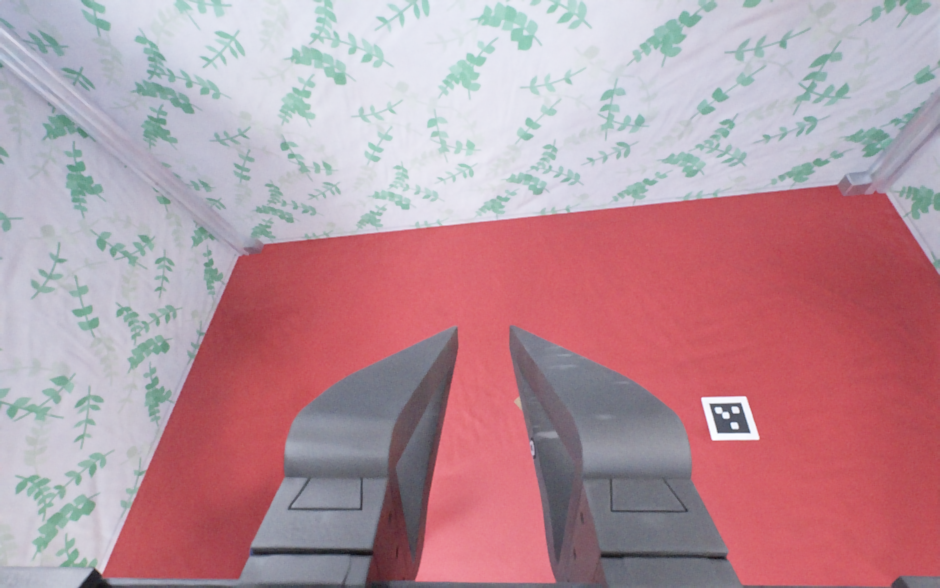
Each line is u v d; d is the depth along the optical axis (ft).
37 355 1.730
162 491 2.068
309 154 2.141
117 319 2.056
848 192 2.078
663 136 1.938
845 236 1.990
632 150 2.019
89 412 1.908
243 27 1.589
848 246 1.961
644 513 0.207
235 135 2.054
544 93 1.773
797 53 1.576
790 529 1.464
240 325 2.538
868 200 2.063
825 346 1.753
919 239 1.892
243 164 2.226
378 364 0.329
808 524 1.460
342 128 1.986
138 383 2.139
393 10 1.509
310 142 2.071
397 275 2.474
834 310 1.822
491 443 1.843
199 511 1.972
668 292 2.038
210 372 2.397
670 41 1.559
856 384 1.654
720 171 2.110
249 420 2.173
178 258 2.415
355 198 2.425
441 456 1.861
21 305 1.688
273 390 2.239
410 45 1.619
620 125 1.896
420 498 0.320
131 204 2.162
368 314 2.368
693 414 1.726
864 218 2.017
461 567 1.620
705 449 1.650
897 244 1.915
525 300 2.191
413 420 0.278
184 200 2.377
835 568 1.386
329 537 0.199
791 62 1.607
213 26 1.591
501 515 1.685
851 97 1.722
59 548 1.763
